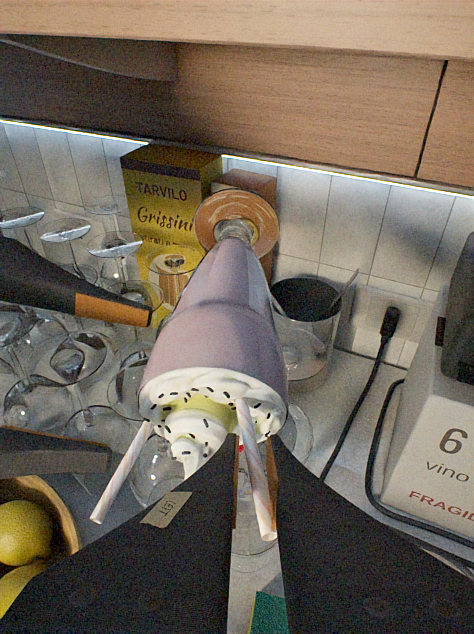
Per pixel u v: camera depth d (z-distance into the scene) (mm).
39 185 761
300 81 462
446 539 445
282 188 558
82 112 613
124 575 72
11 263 217
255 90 488
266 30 209
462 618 64
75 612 63
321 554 81
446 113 420
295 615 73
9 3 262
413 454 406
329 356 585
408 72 413
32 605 65
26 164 743
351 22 192
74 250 827
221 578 75
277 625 365
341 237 562
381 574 75
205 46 483
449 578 74
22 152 730
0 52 613
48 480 495
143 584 70
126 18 236
